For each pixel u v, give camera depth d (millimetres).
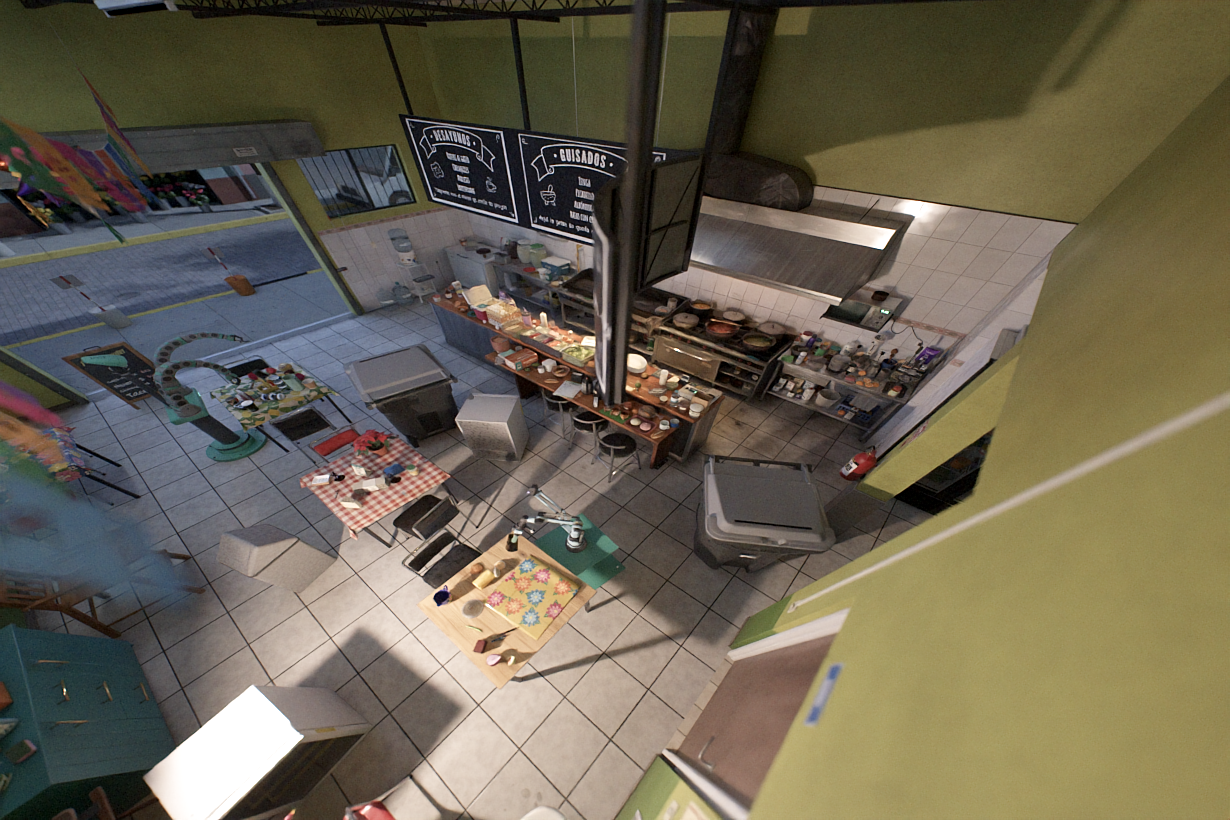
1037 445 1137
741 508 2755
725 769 1661
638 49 879
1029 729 570
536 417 4923
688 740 2486
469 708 2706
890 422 4263
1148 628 528
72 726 2127
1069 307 1756
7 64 3402
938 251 3501
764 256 3809
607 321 1583
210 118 4374
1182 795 392
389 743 2561
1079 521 776
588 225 3617
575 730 2628
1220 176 1357
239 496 3968
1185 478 640
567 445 4574
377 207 6130
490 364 5702
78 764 1996
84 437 4533
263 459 4335
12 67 3425
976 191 3115
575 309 7084
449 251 7119
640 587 3351
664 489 4127
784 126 3563
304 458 4356
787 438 4724
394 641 3008
